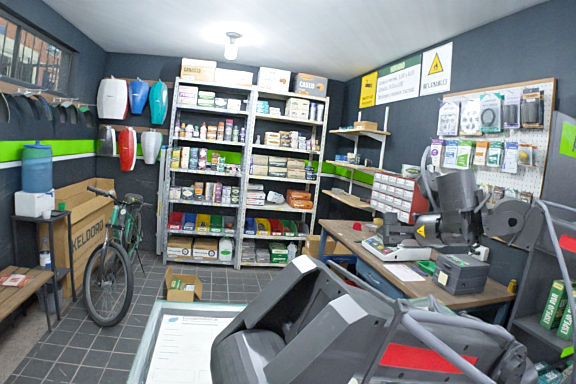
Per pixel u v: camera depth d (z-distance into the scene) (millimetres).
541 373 906
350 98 3606
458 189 403
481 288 1260
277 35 2428
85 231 2590
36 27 1787
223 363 175
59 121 2338
